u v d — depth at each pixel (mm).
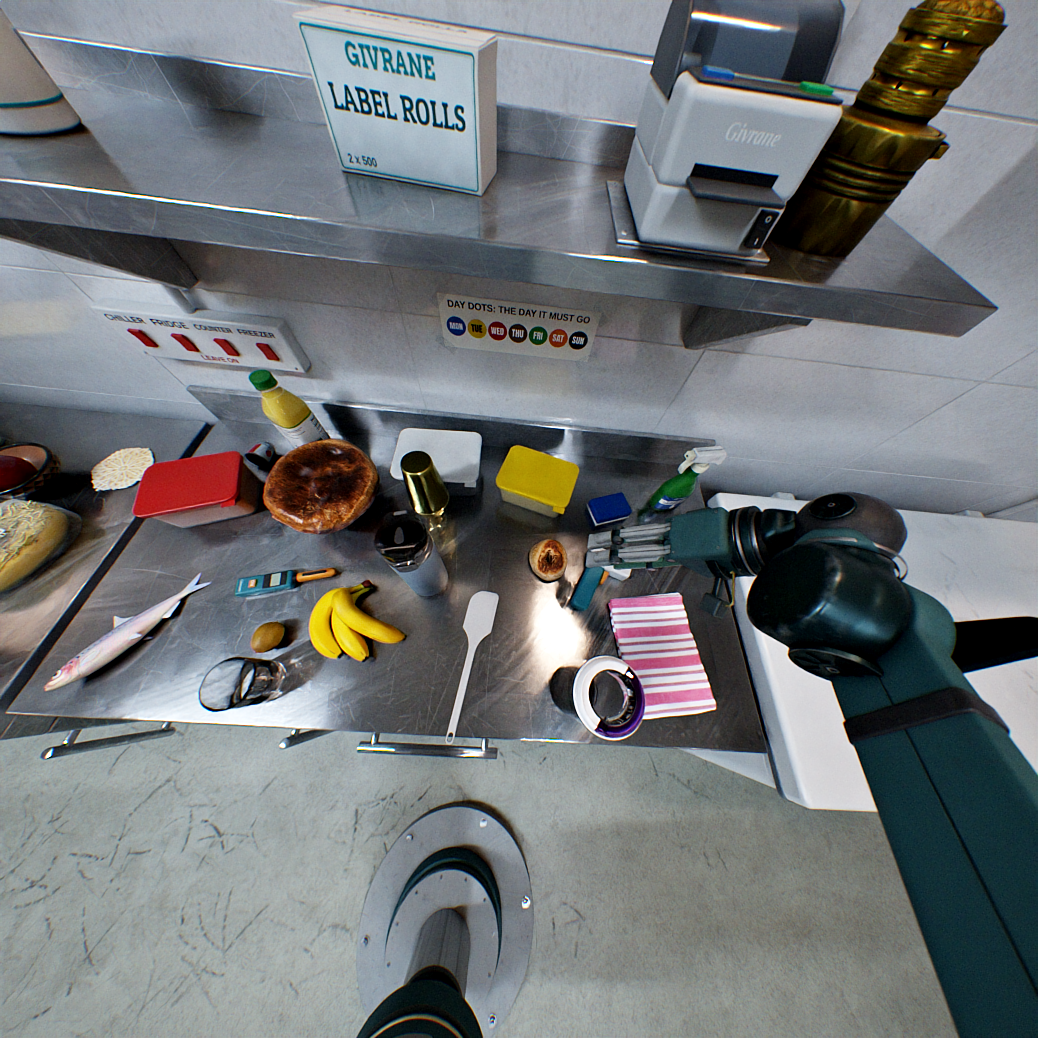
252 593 622
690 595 716
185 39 334
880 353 597
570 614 672
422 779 1183
